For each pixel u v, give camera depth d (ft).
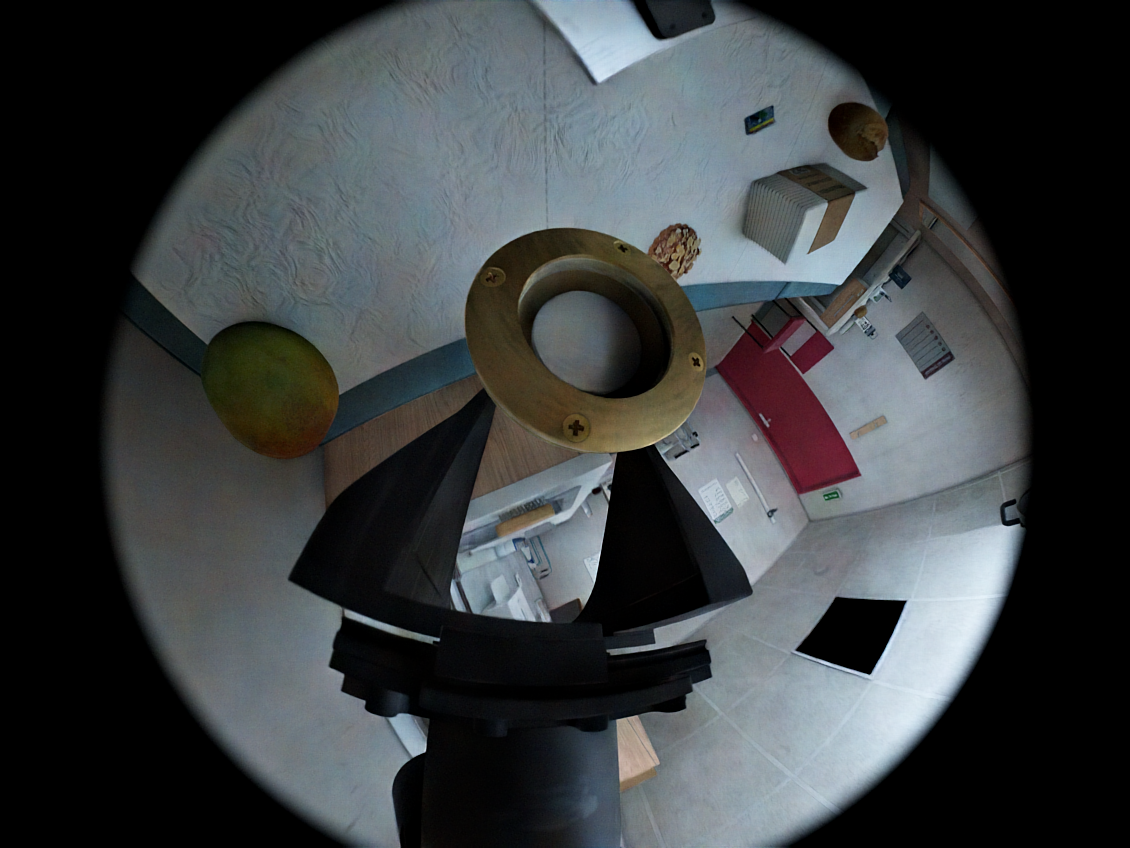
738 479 7.398
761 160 0.454
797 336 5.368
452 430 0.196
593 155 0.439
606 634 0.254
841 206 0.396
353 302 0.534
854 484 4.620
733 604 5.553
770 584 5.222
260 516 0.539
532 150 0.387
